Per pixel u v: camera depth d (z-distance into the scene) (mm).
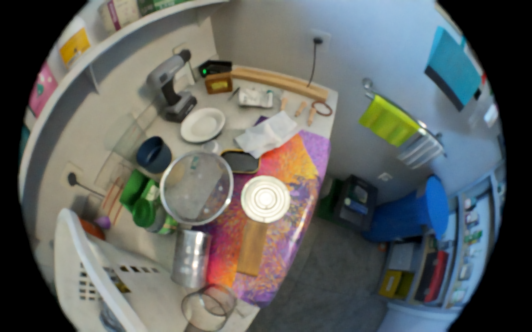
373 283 869
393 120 375
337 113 636
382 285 770
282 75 572
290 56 493
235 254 286
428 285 322
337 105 599
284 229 308
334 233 1117
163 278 207
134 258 191
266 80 514
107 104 258
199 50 493
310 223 1163
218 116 437
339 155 880
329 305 832
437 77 155
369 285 866
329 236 1109
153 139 281
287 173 368
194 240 233
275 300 886
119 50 190
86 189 257
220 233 306
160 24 250
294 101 489
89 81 153
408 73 275
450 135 279
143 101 393
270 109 468
